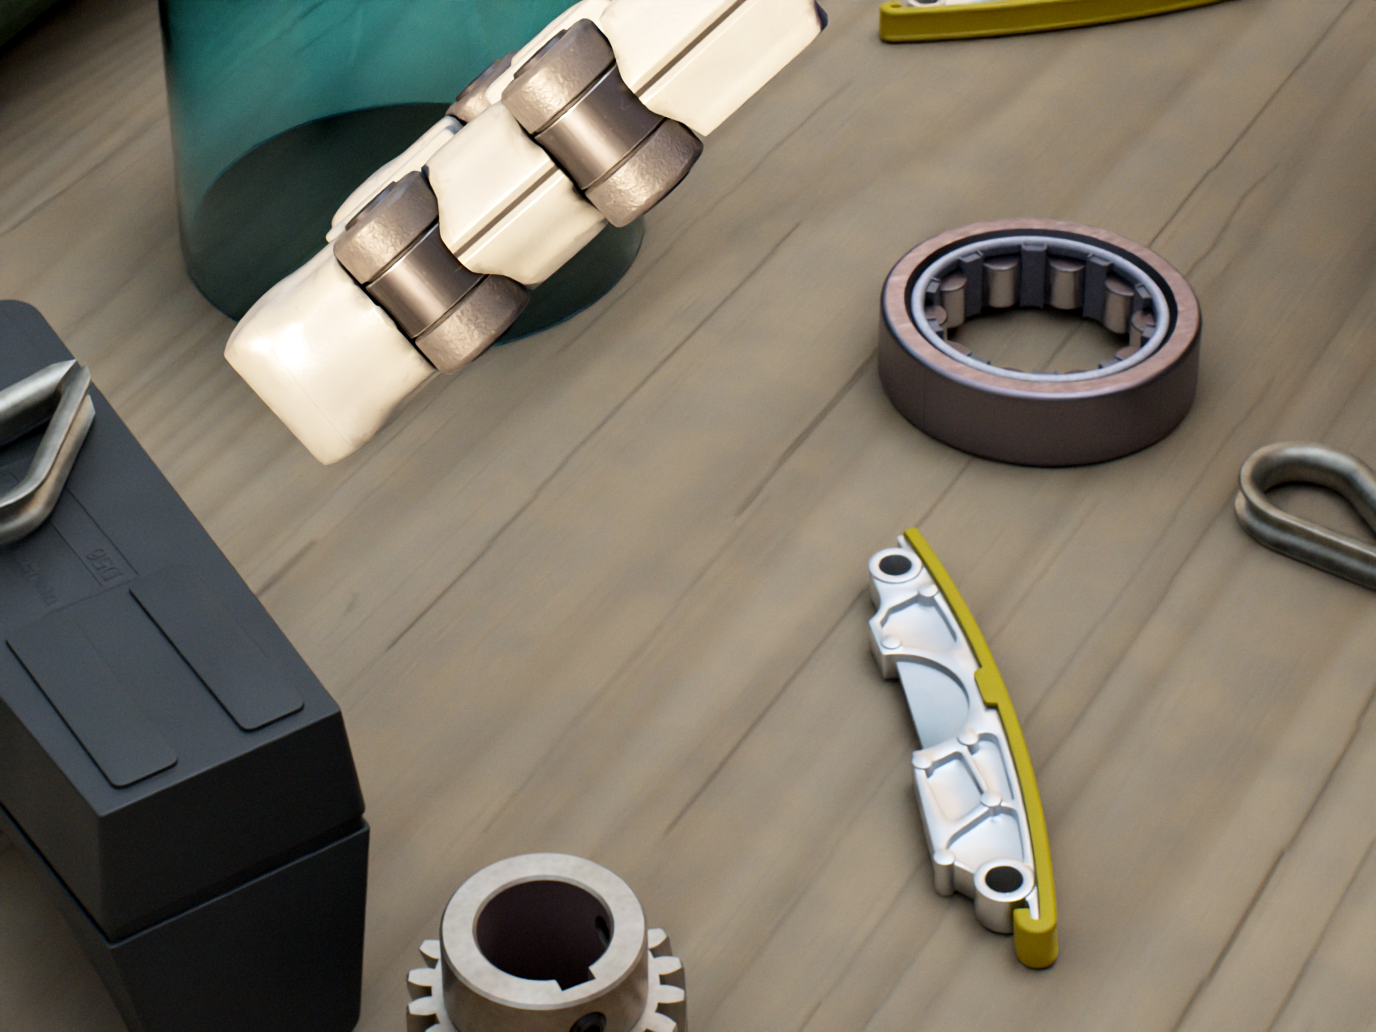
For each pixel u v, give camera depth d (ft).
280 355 1.110
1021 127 2.633
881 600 2.066
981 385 2.208
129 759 1.676
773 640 2.072
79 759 1.683
